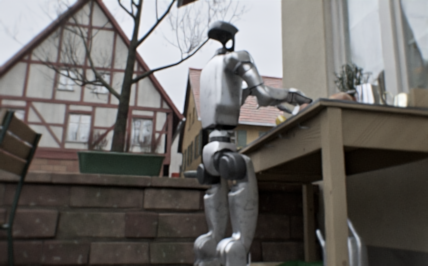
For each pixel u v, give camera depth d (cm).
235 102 145.5
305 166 187.0
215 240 149.9
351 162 190.8
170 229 222.1
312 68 272.5
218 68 145.5
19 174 172.5
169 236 221.2
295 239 238.7
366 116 123.3
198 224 226.7
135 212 218.9
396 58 194.5
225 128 156.8
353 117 122.0
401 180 172.6
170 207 224.1
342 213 112.2
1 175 204.5
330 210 112.8
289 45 319.4
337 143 117.2
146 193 222.6
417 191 162.3
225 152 142.6
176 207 224.8
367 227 195.3
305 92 281.4
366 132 121.9
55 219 207.8
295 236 238.4
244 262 127.1
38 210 207.7
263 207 238.4
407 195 168.1
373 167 172.7
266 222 236.3
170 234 221.6
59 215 210.5
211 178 152.4
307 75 280.0
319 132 125.3
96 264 208.5
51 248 204.9
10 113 142.3
